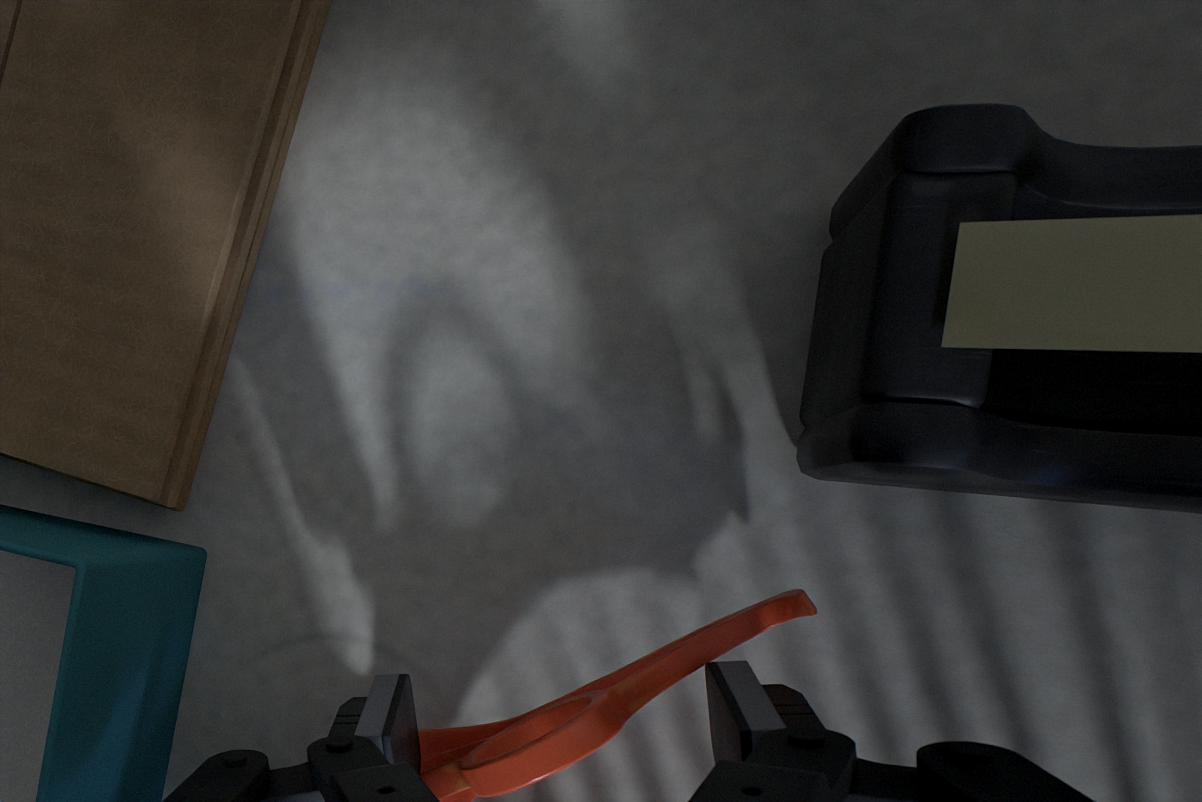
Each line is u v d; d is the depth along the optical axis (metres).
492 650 0.241
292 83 0.240
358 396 0.254
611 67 0.231
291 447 0.261
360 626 0.254
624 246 0.230
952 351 0.162
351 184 0.255
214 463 0.270
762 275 0.219
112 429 0.251
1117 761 0.195
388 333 0.251
